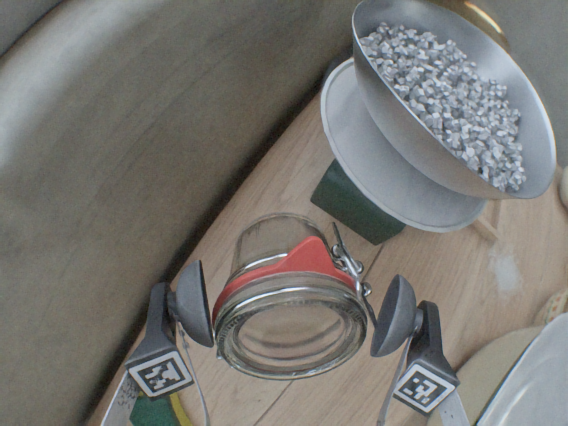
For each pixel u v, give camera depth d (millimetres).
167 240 195
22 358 71
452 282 229
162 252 198
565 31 368
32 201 58
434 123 82
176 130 124
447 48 113
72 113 58
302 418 191
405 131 83
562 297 169
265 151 296
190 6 70
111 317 162
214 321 101
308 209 241
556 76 520
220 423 186
